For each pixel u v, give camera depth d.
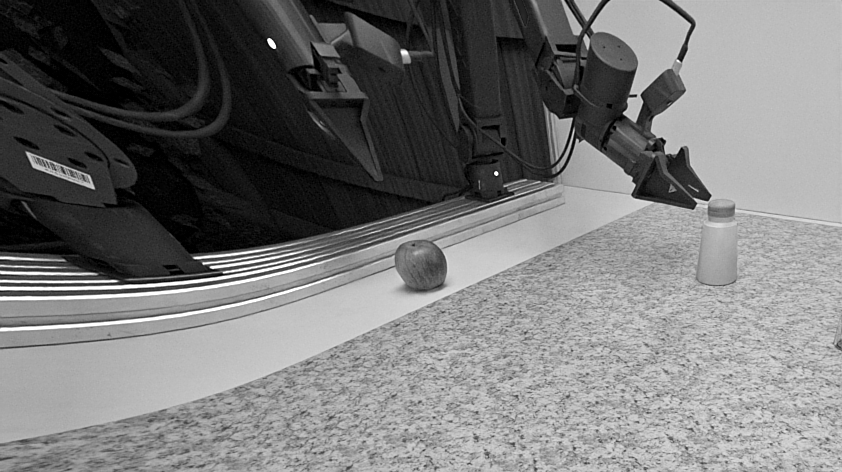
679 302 0.694
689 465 0.430
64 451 0.460
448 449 0.453
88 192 0.597
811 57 0.857
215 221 2.738
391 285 0.759
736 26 0.889
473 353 0.590
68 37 2.330
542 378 0.545
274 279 0.687
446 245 0.889
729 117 0.965
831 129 0.891
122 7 2.295
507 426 0.478
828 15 0.827
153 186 2.454
